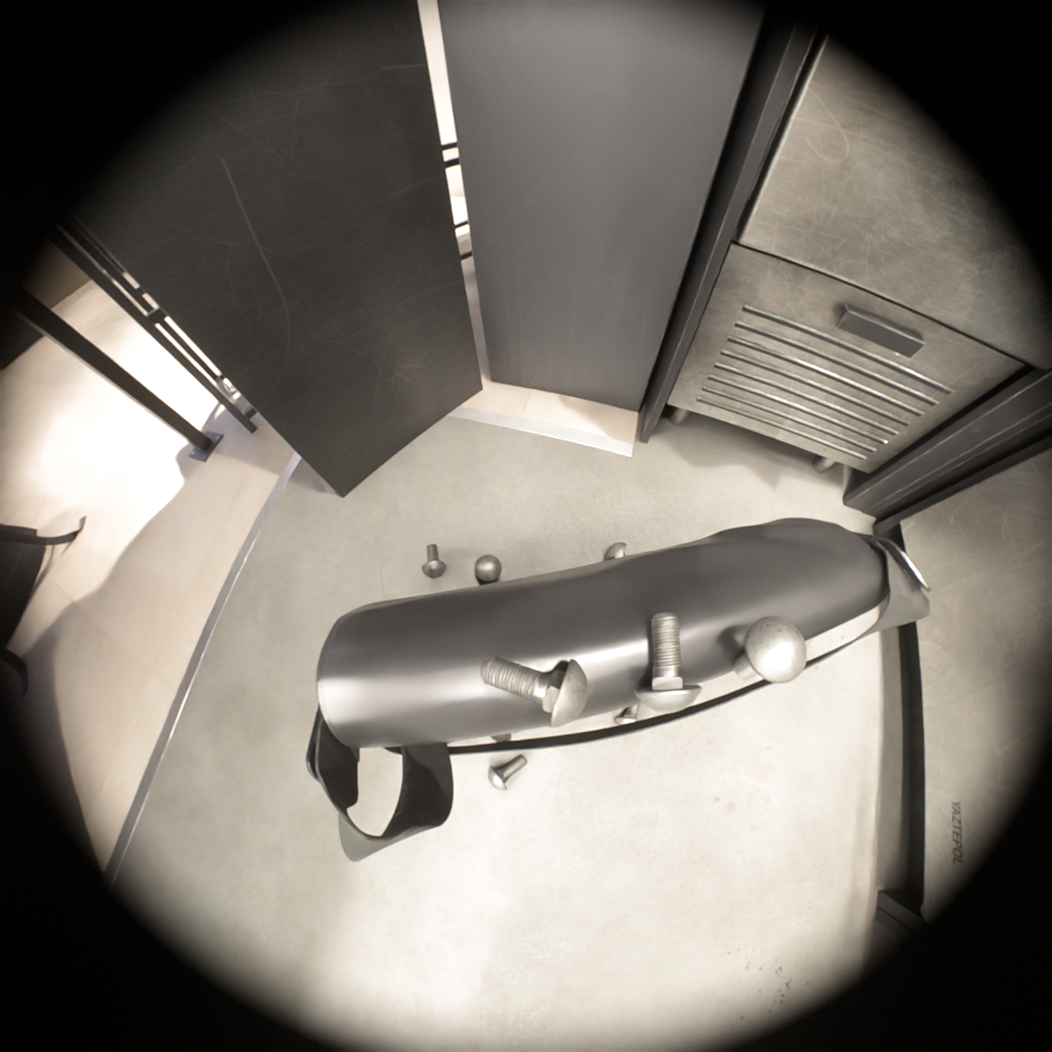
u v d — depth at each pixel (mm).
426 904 256
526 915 253
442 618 174
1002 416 224
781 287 249
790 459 497
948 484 326
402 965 224
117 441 561
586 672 151
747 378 359
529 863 279
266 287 216
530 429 516
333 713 137
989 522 242
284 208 184
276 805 293
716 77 150
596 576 196
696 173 213
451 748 317
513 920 250
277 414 306
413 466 493
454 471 487
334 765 136
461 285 371
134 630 376
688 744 332
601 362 461
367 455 456
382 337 346
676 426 521
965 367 221
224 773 303
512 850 286
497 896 262
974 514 260
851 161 137
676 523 450
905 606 149
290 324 255
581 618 171
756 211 190
